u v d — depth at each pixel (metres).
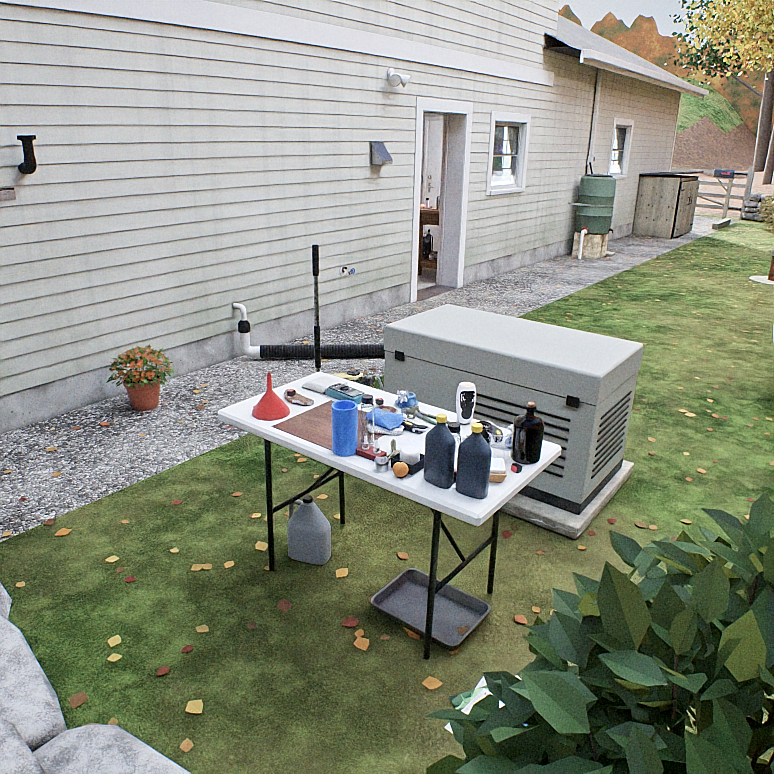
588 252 10.200
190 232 4.750
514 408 3.174
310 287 5.927
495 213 8.337
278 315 5.684
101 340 4.389
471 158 7.565
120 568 2.777
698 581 1.017
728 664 0.937
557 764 1.007
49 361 4.123
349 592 2.684
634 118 11.658
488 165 7.890
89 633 2.412
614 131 10.966
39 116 3.697
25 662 0.995
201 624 2.482
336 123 5.669
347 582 2.744
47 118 3.736
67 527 3.063
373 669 2.292
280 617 2.533
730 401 4.729
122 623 2.471
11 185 3.670
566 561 2.904
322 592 2.680
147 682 2.203
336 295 6.242
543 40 8.268
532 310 7.088
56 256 3.992
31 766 0.809
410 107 6.440
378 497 3.395
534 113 8.539
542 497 3.221
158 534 3.035
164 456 3.764
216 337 5.197
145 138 4.274
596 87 9.895
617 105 10.852
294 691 2.190
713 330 6.519
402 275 7.033
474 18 6.933
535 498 3.248
